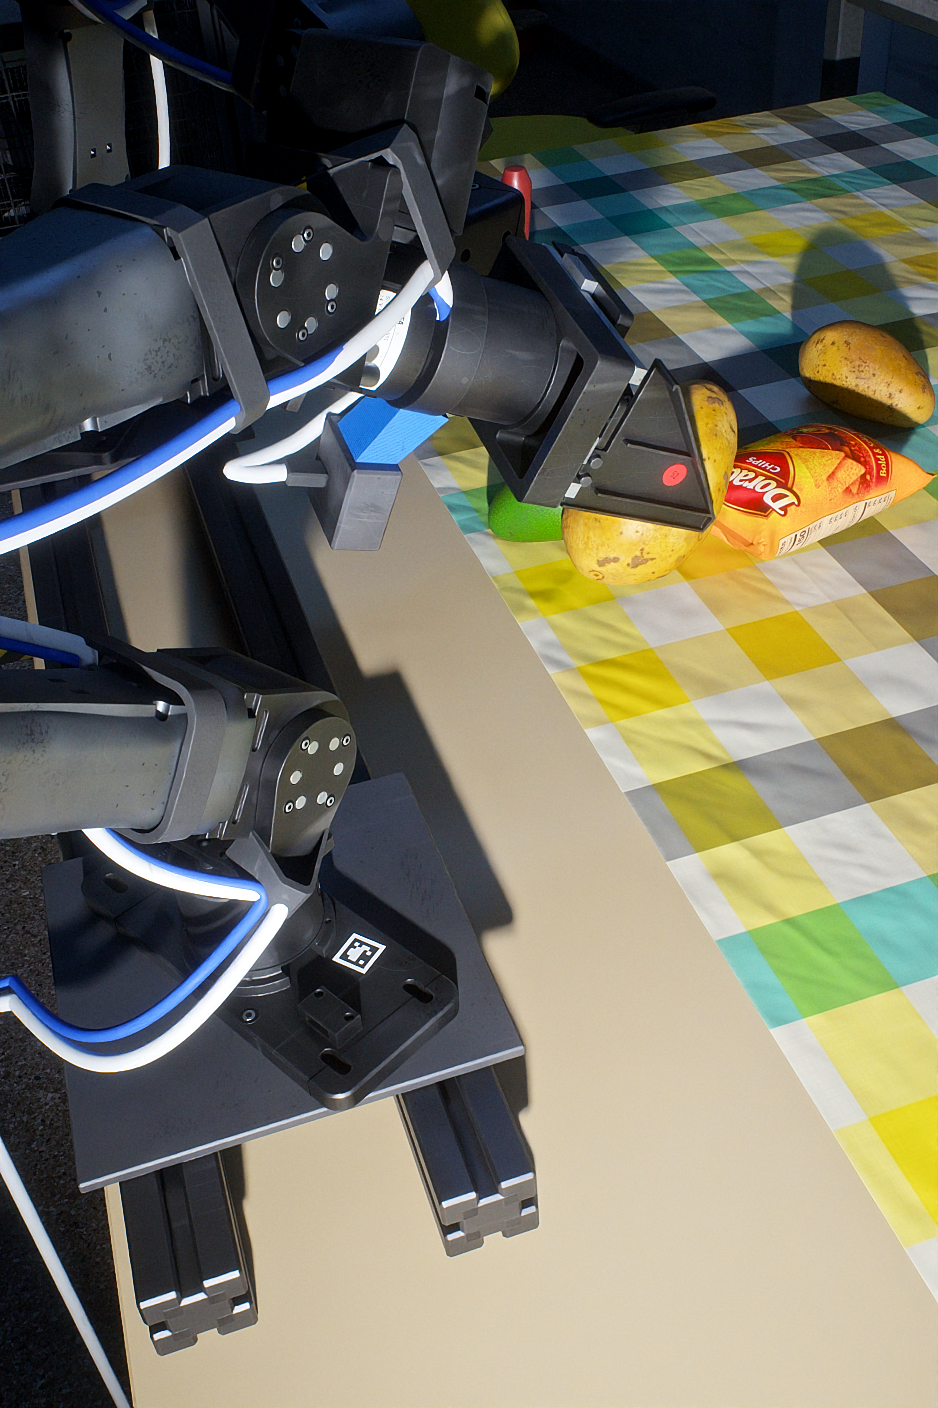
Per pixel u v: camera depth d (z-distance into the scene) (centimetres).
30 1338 140.7
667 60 411.0
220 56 280.3
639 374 55.0
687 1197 58.0
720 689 83.3
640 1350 53.2
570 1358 53.1
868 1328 53.2
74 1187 153.7
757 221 139.8
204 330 44.3
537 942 69.2
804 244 134.5
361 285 48.3
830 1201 57.4
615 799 76.7
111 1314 142.1
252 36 68.0
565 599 91.5
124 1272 57.1
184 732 50.2
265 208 44.7
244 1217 58.6
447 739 81.6
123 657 51.7
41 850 195.4
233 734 52.0
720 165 153.0
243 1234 58.0
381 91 49.3
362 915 65.1
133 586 96.3
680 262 133.1
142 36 72.4
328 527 60.0
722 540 93.4
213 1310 53.3
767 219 140.0
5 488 99.4
